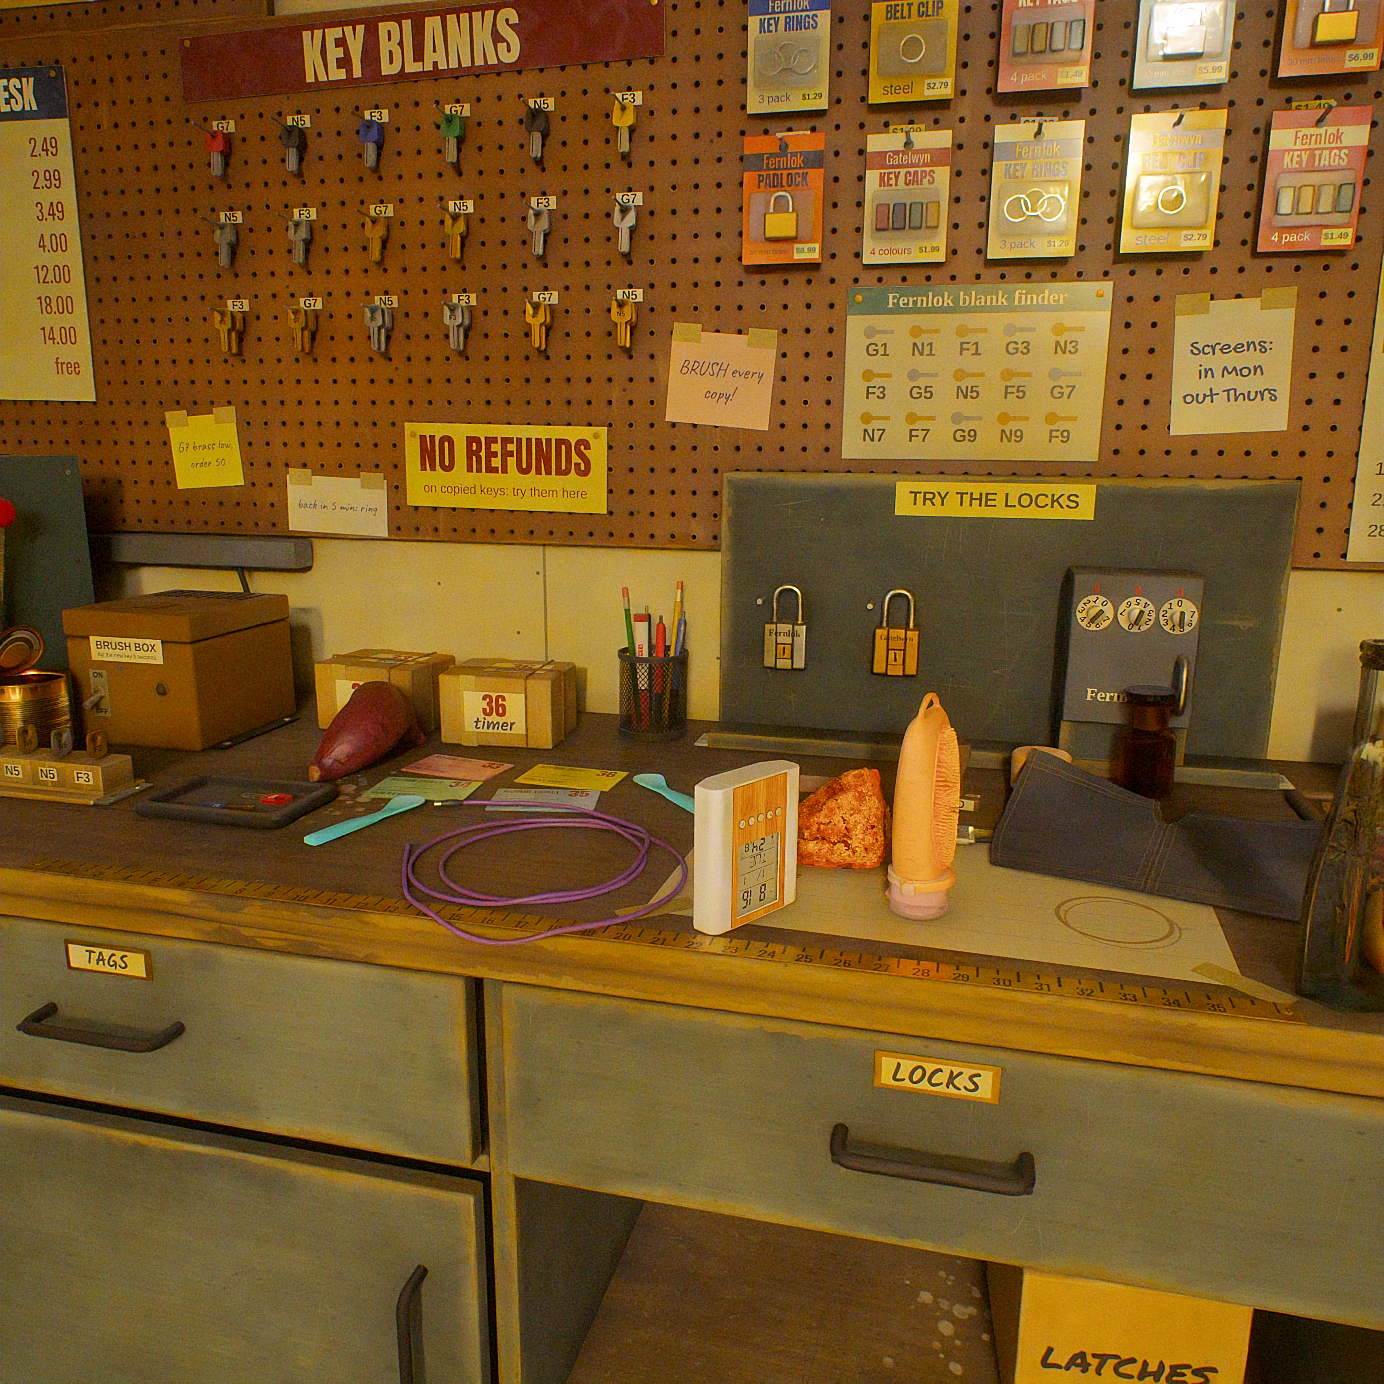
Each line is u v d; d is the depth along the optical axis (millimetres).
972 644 1180
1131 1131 692
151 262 1380
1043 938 757
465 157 1255
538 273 1264
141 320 1401
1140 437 1146
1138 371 1133
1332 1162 665
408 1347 833
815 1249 1165
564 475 1305
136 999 869
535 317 1241
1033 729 1183
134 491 1458
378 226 1276
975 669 1184
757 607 1229
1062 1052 684
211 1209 898
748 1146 762
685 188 1204
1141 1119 689
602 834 951
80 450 1464
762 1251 1161
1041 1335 912
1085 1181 707
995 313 1152
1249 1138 675
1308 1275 684
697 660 1338
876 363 1191
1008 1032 689
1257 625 1107
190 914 828
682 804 1018
